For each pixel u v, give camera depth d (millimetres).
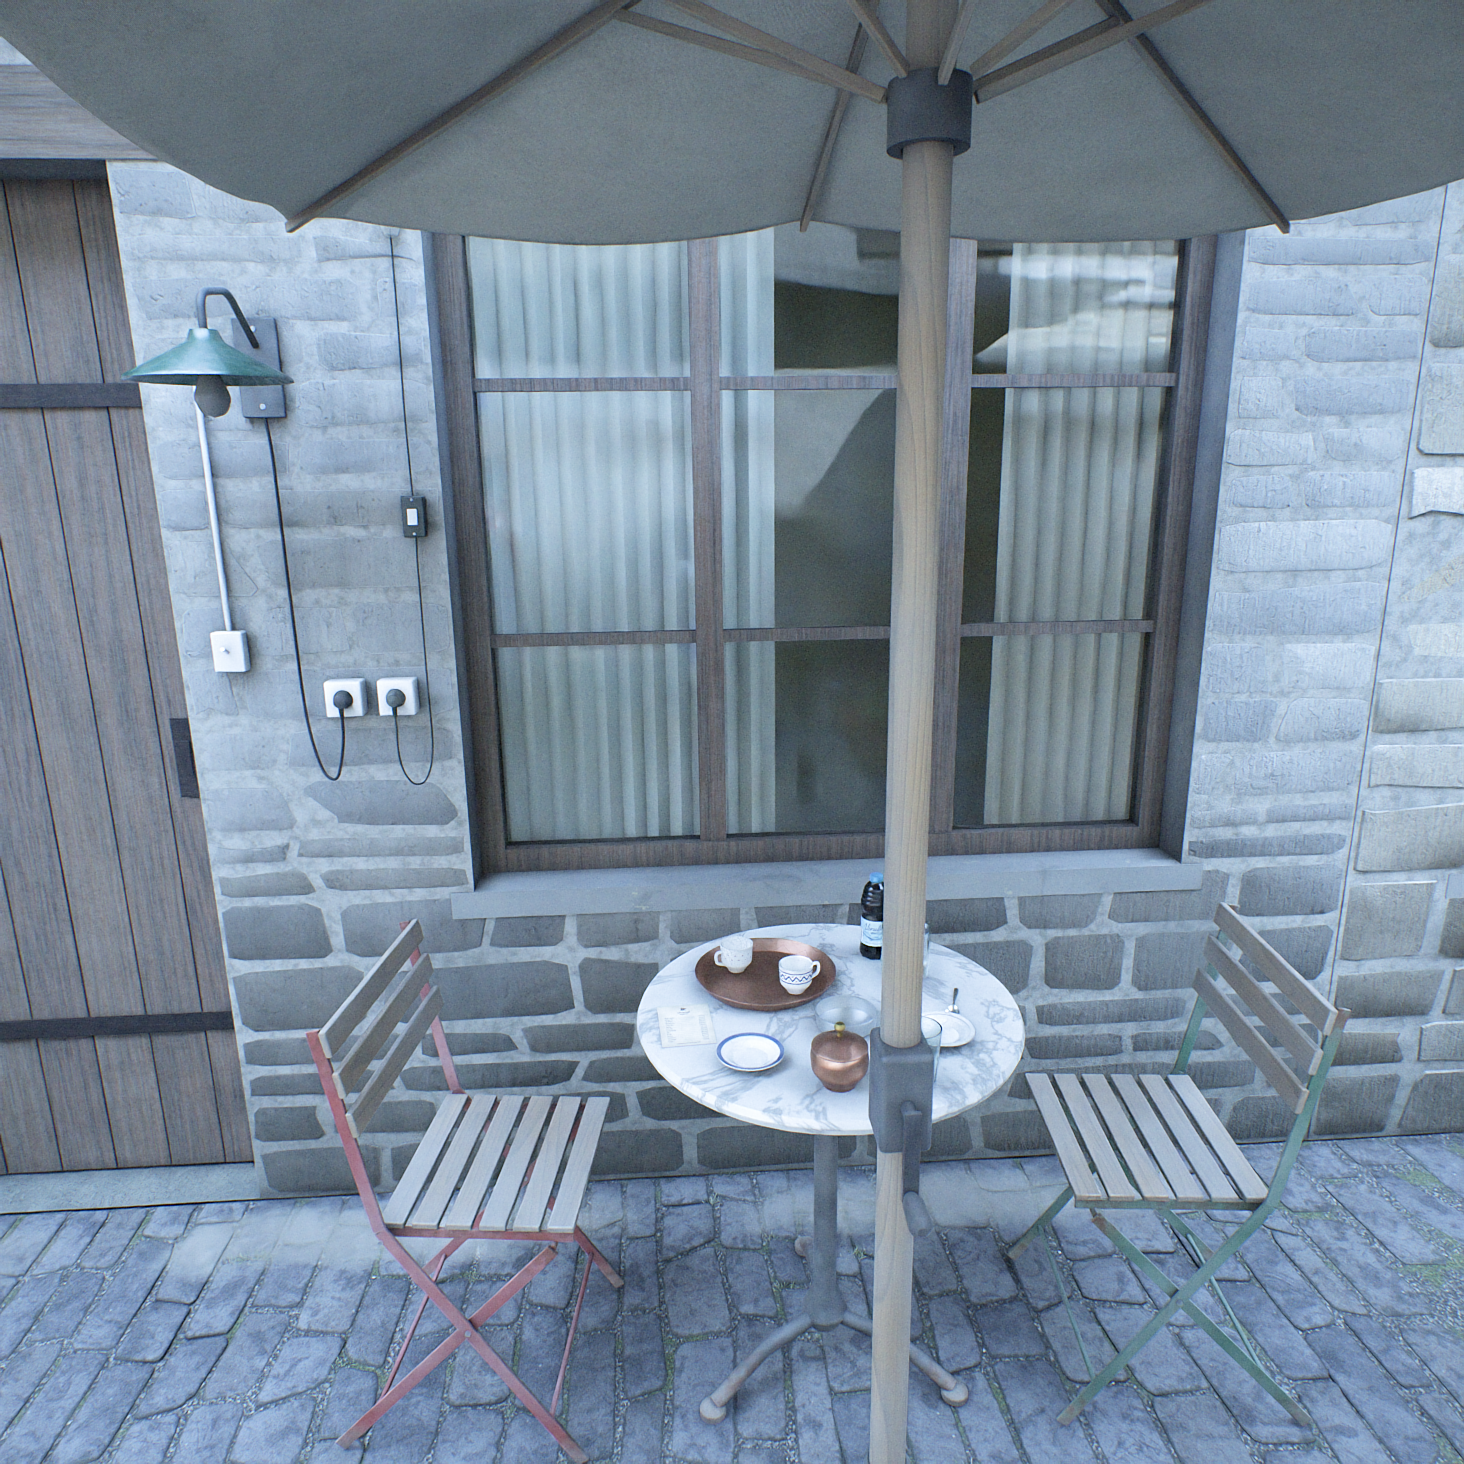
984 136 1496
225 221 1897
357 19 1094
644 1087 2403
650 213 1680
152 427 1976
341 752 2083
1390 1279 2132
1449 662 2275
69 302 2031
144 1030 2415
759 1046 1665
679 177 1575
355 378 1979
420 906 2252
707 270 2084
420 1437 1813
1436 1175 2440
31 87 1820
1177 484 2247
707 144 1500
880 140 1527
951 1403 1855
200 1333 2036
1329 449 2140
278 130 1288
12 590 2158
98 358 2059
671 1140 2441
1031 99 1412
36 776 2258
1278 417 2118
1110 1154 1816
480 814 2324
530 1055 2362
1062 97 1412
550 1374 1933
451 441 2122
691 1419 1838
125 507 2131
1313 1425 1816
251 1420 1847
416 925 1944
